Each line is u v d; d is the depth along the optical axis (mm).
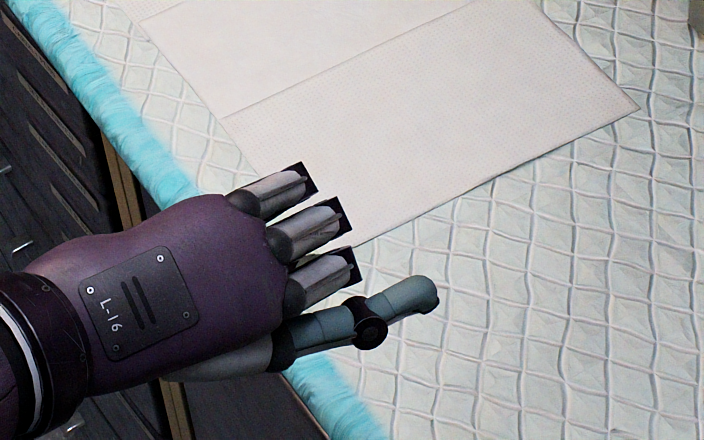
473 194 1134
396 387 1050
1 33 1439
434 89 1191
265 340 810
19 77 1447
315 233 831
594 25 1212
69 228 1549
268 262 794
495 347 1059
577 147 1147
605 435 1014
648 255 1087
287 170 850
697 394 1023
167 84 1229
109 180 1401
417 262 1106
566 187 1128
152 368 784
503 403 1035
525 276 1089
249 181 1164
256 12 1259
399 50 1216
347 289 1099
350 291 1098
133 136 1201
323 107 1194
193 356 788
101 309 775
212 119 1203
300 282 808
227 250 789
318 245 842
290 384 1079
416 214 1128
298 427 1149
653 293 1070
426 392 1046
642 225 1102
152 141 1196
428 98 1186
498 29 1218
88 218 1489
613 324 1059
